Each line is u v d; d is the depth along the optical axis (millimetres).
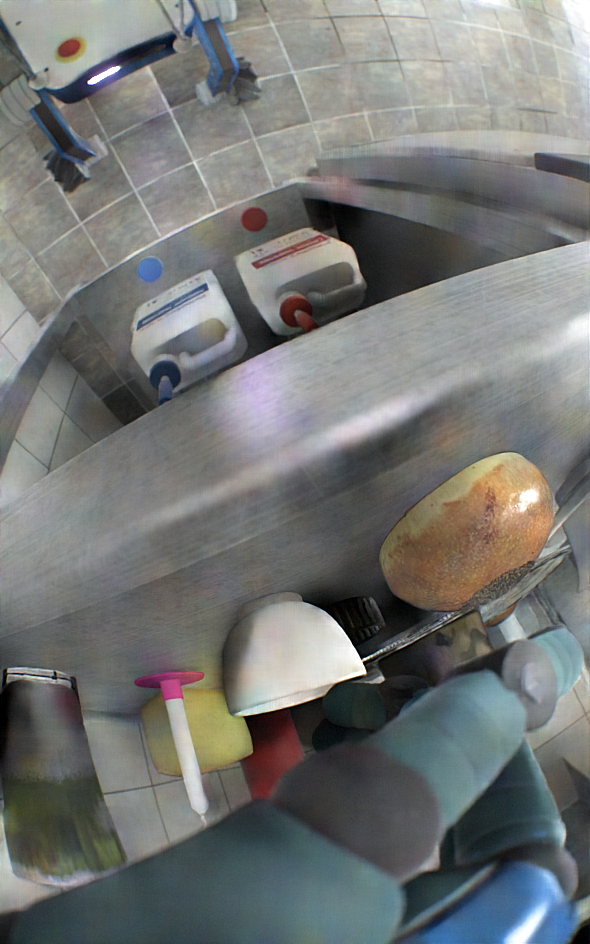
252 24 327
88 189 538
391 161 357
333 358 91
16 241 545
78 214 571
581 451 163
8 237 527
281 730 317
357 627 171
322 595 168
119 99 401
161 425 98
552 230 169
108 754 371
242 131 551
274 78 458
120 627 132
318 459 75
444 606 126
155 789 396
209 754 219
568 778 318
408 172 344
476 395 74
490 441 114
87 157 428
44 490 102
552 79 415
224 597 136
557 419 122
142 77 376
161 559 82
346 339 94
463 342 79
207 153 572
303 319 483
